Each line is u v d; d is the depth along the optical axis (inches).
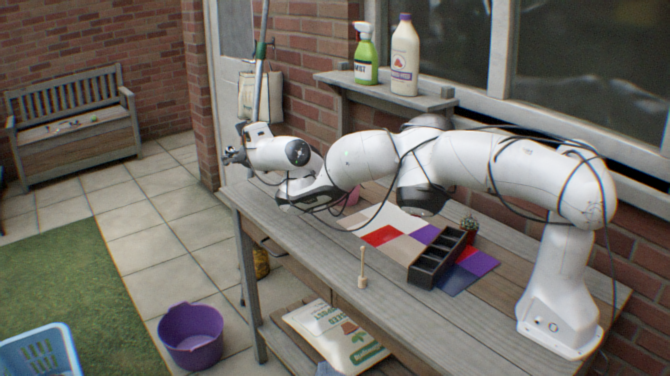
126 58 157.60
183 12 113.65
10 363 60.01
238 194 57.17
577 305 30.62
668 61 69.76
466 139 30.53
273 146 43.45
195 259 100.93
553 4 88.34
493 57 48.13
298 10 70.96
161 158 157.45
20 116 138.31
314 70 72.28
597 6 79.24
